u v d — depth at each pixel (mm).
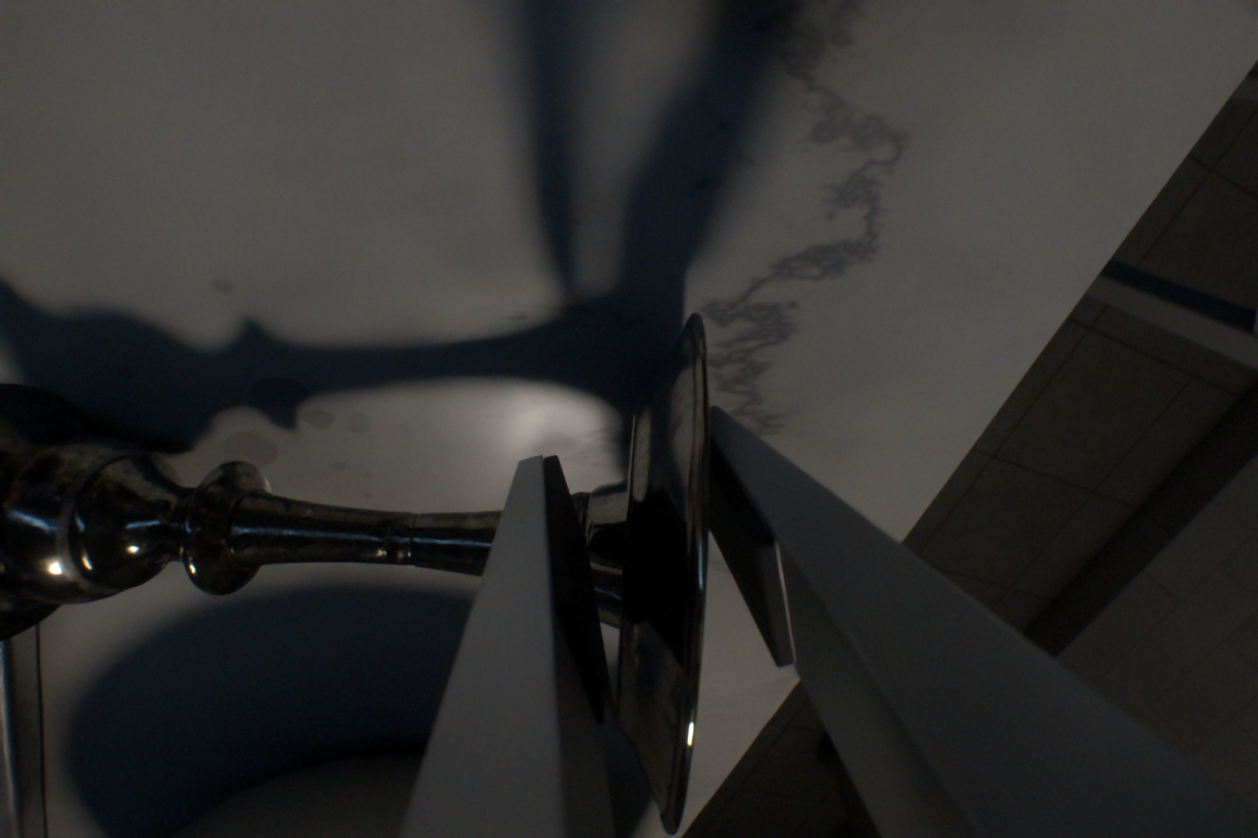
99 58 93
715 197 114
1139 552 1427
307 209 107
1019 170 118
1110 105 114
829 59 105
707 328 127
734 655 177
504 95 102
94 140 98
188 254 108
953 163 116
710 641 173
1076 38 108
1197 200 1090
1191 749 1240
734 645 175
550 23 98
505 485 139
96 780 171
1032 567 1511
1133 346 1227
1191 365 1267
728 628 171
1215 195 1090
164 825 184
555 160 108
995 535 1441
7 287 107
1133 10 107
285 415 125
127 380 118
